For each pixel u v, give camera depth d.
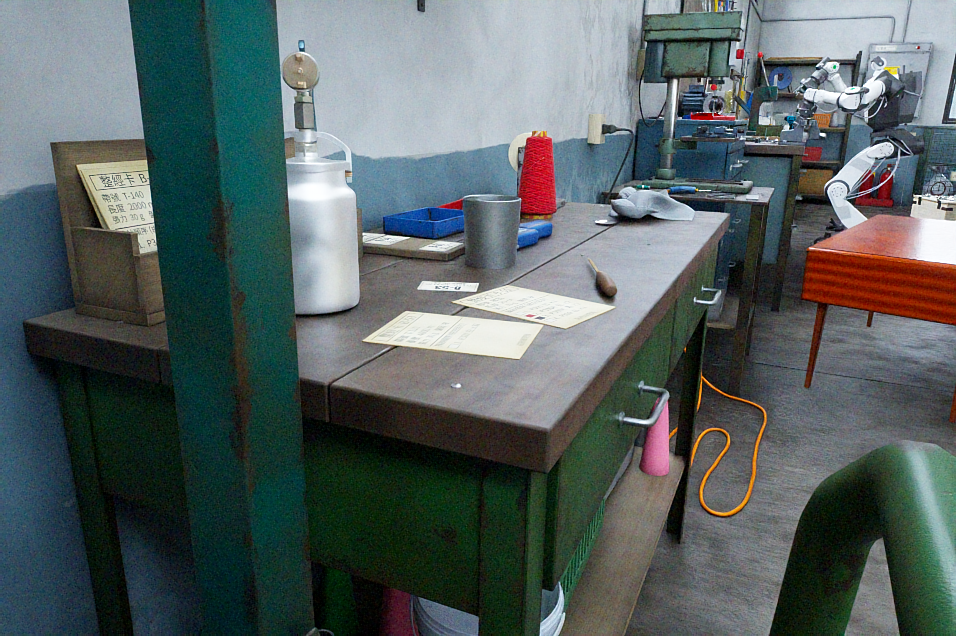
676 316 1.039
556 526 0.564
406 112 1.317
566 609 1.151
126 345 0.629
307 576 0.537
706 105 3.197
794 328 3.438
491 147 1.695
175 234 0.429
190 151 0.407
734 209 3.498
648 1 2.892
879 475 0.206
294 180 0.681
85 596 0.815
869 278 2.427
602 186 2.695
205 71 0.388
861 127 8.225
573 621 1.125
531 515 0.522
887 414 2.461
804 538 0.266
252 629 0.497
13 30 0.659
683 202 3.070
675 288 0.914
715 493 1.930
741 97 6.600
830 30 8.108
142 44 0.402
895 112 4.176
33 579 0.752
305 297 0.702
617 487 1.529
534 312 0.737
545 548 0.573
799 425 2.362
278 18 0.976
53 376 0.742
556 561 0.577
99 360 0.650
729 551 1.675
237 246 0.422
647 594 1.520
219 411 0.454
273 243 0.451
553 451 0.483
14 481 0.718
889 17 7.844
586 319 0.717
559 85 2.085
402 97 1.298
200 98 0.394
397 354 0.608
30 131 0.686
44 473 0.747
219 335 0.436
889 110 4.183
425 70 1.361
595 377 0.569
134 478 0.712
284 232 0.459
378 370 0.570
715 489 1.950
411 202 1.380
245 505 0.466
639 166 3.110
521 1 1.742
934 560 0.155
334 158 1.135
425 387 0.537
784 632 0.277
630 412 0.797
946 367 2.934
